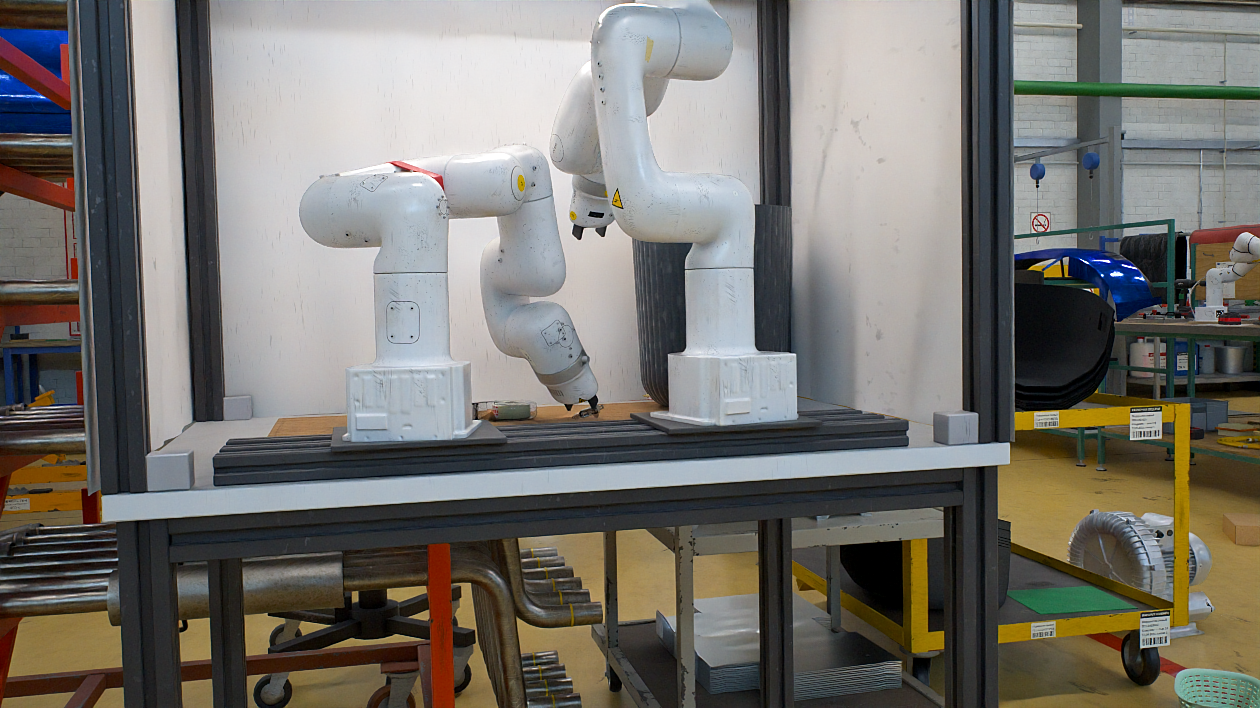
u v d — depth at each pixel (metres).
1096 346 3.078
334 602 2.046
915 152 1.503
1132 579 3.420
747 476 1.224
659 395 1.707
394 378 1.138
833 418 1.325
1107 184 10.542
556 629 3.662
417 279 1.174
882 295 1.618
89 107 1.046
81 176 1.067
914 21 1.495
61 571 2.150
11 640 2.037
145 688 1.101
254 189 1.757
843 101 1.723
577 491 1.179
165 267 1.506
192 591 1.980
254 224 1.759
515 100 1.853
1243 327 5.436
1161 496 5.751
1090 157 8.303
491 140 1.846
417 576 2.094
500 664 2.151
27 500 4.742
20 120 4.355
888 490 1.289
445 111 1.829
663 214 1.215
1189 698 2.934
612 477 1.187
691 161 1.935
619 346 1.913
